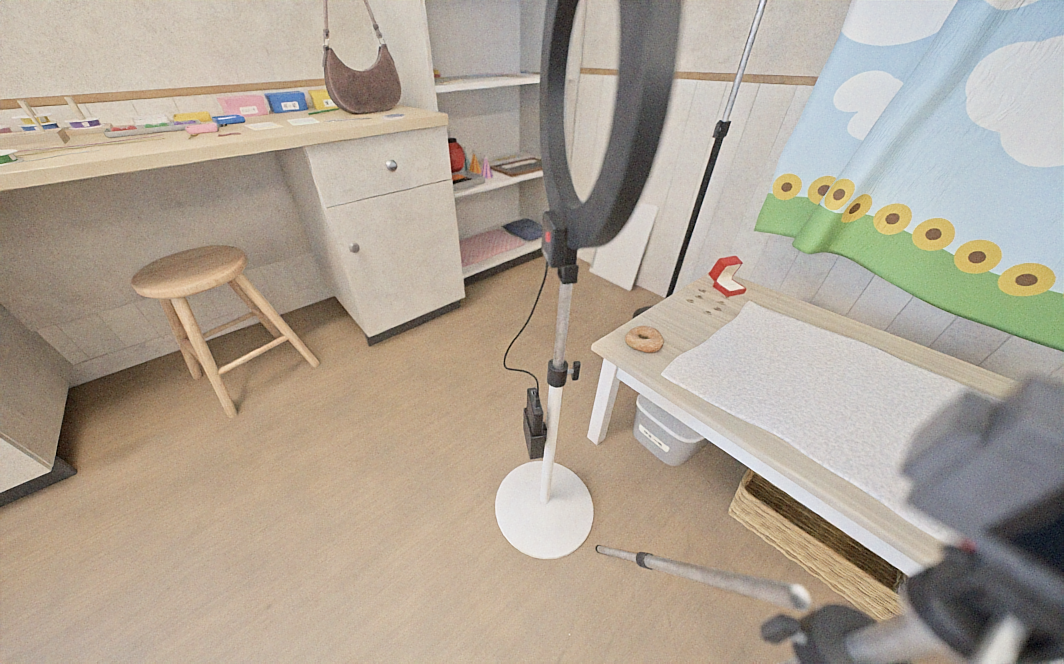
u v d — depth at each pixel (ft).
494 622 2.536
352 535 3.004
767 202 3.528
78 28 3.220
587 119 5.452
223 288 4.883
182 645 2.470
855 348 2.789
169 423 3.940
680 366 2.671
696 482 3.306
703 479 3.328
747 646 2.411
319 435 3.782
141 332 4.564
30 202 3.467
